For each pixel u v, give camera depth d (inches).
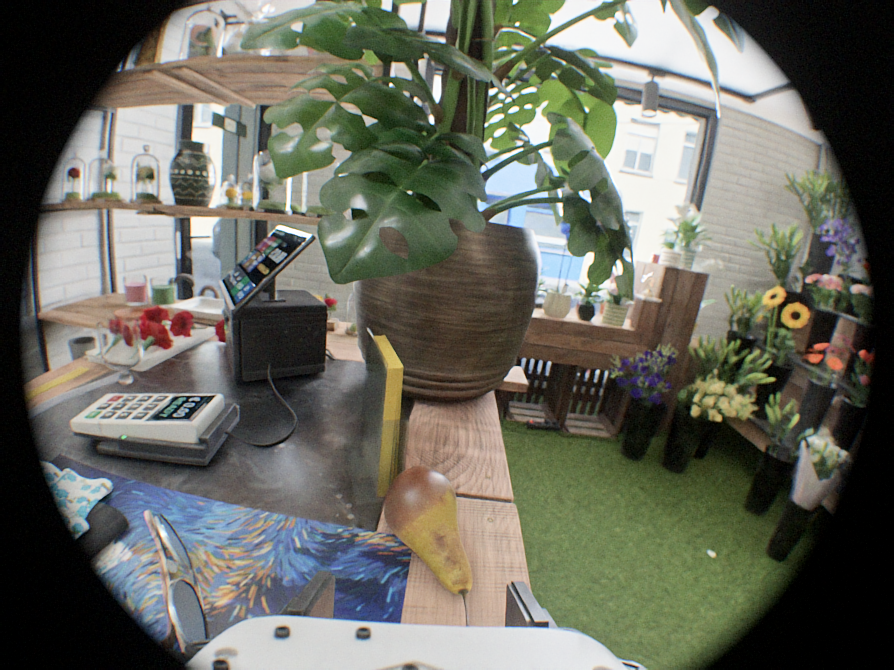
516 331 22.97
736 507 69.24
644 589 50.08
